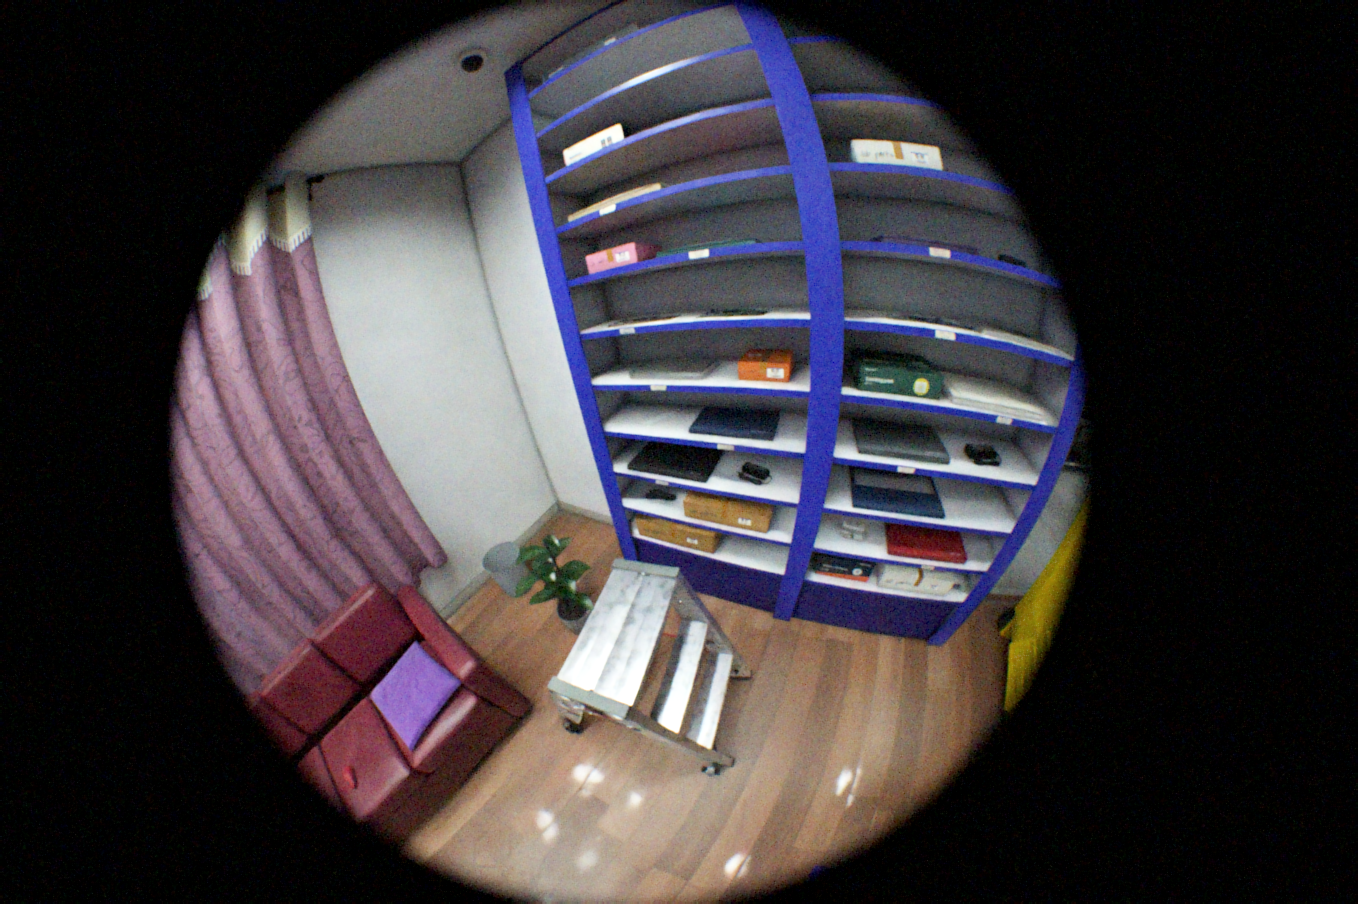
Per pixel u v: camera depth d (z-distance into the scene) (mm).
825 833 375
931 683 684
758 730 852
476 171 1180
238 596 476
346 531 1032
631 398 1483
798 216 724
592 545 2018
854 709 775
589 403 1208
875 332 780
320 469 909
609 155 676
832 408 731
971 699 499
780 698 945
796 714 859
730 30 310
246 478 571
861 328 597
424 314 1322
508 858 429
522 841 512
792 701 915
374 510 1155
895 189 443
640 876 388
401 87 397
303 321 750
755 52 306
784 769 673
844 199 611
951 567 683
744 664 1004
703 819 576
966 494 705
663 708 660
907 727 589
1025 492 478
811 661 1041
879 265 664
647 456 1365
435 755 601
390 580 1223
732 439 1009
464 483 1684
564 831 571
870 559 877
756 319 740
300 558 769
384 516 1208
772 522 1161
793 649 1122
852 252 594
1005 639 585
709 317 866
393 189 942
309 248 634
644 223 997
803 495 910
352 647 772
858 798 444
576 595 1328
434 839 426
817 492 876
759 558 1250
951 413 535
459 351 1548
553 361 1641
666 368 1080
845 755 625
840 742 681
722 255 703
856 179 450
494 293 1606
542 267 1347
